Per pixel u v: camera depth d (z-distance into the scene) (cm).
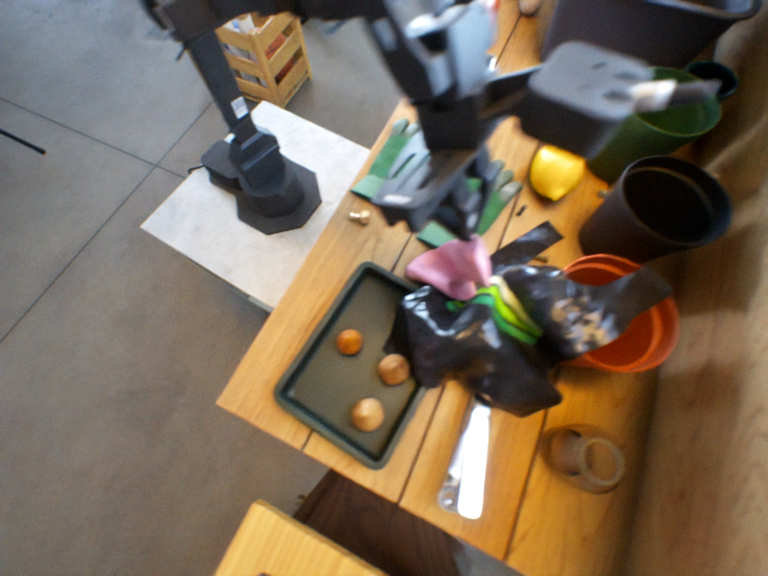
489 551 35.5
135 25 204.1
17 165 166.2
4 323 137.3
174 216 72.0
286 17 150.6
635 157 45.8
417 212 20.0
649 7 46.5
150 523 112.2
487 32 17.0
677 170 40.3
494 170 24.5
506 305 37.8
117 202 158.1
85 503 114.4
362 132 172.8
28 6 211.1
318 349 42.9
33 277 144.5
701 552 28.6
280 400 37.7
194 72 189.2
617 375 41.9
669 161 39.7
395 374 37.6
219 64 42.2
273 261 68.0
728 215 36.6
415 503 37.1
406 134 53.2
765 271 33.9
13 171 164.9
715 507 29.0
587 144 14.8
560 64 14.9
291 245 69.3
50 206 157.5
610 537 35.9
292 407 37.5
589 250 46.2
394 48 16.2
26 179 163.2
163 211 72.4
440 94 16.7
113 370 130.3
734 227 40.2
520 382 34.5
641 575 32.8
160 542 110.3
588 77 14.5
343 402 40.6
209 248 69.2
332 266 47.5
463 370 38.2
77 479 117.0
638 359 32.9
